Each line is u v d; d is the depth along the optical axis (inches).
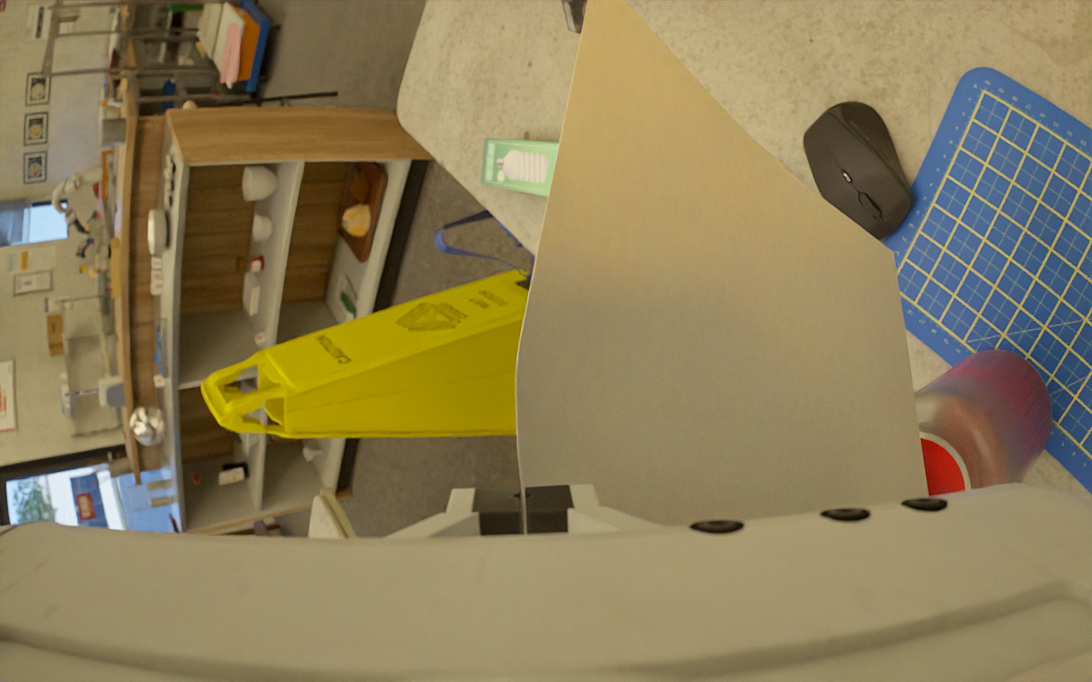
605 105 6.65
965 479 12.68
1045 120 14.98
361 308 104.30
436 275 95.31
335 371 59.78
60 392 178.64
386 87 100.52
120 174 79.85
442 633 2.88
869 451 11.55
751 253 9.64
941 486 15.81
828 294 11.44
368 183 96.49
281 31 136.23
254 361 61.42
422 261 97.74
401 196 94.40
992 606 2.72
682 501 8.03
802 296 10.73
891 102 18.90
